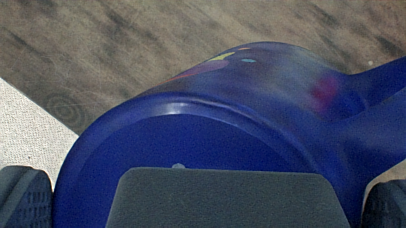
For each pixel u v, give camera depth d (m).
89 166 0.158
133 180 0.085
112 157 0.155
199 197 0.080
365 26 0.359
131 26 0.349
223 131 0.144
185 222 0.074
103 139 0.155
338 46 0.358
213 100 0.142
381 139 0.146
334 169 0.146
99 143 0.155
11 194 0.140
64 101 0.345
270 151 0.141
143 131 0.151
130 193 0.081
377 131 0.146
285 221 0.075
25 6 0.345
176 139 0.148
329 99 0.185
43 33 0.345
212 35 0.352
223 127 0.144
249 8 0.355
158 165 0.152
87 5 0.348
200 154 0.147
